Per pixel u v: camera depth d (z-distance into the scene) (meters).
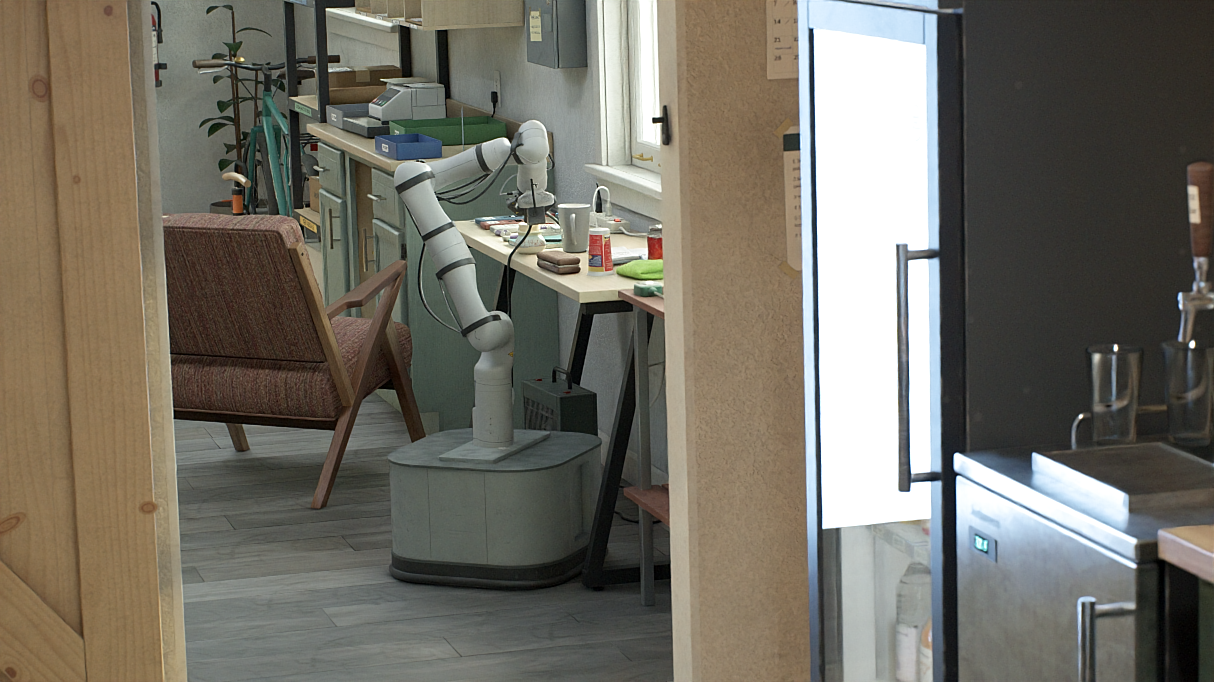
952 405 4.530
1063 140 4.516
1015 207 4.510
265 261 8.125
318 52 10.091
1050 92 4.498
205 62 11.734
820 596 5.118
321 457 8.911
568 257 7.360
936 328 4.518
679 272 5.768
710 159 5.735
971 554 4.458
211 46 12.818
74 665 5.483
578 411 8.168
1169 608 3.950
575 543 7.400
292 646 6.845
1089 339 4.578
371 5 9.832
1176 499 4.092
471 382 9.040
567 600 7.182
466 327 7.410
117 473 5.451
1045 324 4.553
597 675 6.540
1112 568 3.995
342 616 7.094
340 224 9.781
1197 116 4.573
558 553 7.320
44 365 5.403
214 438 9.238
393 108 9.543
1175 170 4.576
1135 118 4.544
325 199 9.998
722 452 5.833
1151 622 3.945
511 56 9.403
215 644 6.881
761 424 5.847
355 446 9.057
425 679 6.549
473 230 8.208
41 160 5.346
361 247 9.756
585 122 8.644
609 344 8.576
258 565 7.613
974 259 4.504
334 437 8.316
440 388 9.016
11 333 5.377
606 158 8.453
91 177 5.357
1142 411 4.538
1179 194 4.584
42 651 5.462
